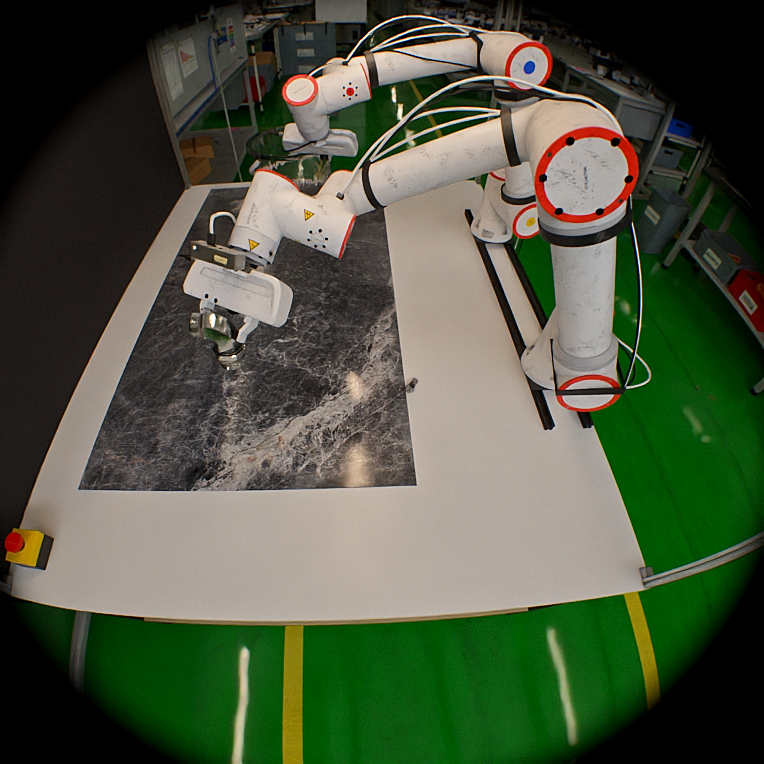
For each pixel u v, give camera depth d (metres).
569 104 0.405
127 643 1.184
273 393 0.889
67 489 0.733
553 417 0.866
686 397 1.876
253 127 3.492
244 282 0.604
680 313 2.287
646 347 2.087
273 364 0.941
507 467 0.790
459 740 1.051
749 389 1.921
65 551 0.657
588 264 0.491
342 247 0.608
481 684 1.152
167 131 1.318
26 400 0.725
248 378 0.914
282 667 1.176
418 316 1.059
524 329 1.037
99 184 0.949
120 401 0.866
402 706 1.115
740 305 1.983
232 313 1.042
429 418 0.859
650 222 2.570
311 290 1.113
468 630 1.256
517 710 1.100
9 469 0.665
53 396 0.810
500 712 1.098
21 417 0.708
